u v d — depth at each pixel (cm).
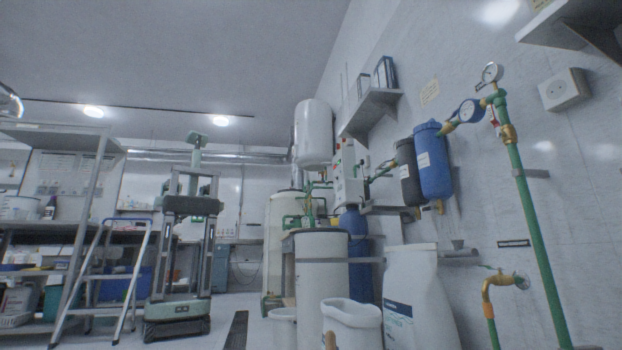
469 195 107.4
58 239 271.2
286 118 496.7
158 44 322.4
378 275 182.3
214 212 244.0
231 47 328.3
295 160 291.2
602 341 64.9
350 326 92.5
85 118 488.7
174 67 361.4
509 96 92.1
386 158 178.4
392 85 163.6
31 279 273.4
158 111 468.4
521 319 84.6
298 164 293.2
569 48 71.6
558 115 76.7
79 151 272.9
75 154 271.3
